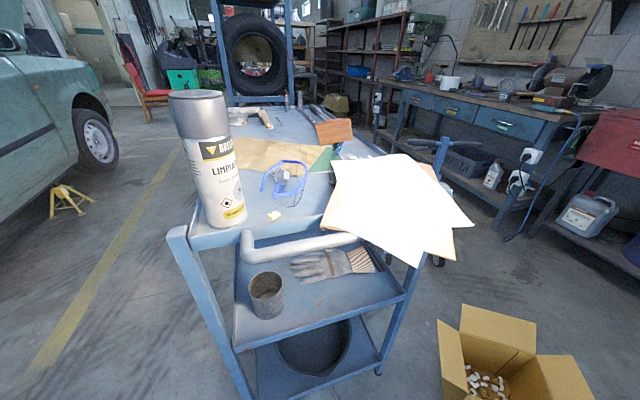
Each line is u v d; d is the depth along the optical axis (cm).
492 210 200.6
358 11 373.5
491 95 187.7
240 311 58.8
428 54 298.1
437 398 88.4
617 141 120.3
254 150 65.3
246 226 34.5
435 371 96.0
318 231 86.2
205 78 630.4
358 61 478.2
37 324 106.0
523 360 84.6
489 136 236.9
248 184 48.9
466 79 252.3
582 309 122.8
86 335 102.8
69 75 179.7
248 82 175.3
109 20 415.5
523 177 148.0
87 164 192.4
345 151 67.6
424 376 94.3
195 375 91.7
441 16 256.7
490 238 168.9
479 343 87.8
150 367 93.5
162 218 174.5
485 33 223.9
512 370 89.3
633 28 141.4
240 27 155.3
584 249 162.6
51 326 105.5
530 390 80.7
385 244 33.3
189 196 201.6
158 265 137.0
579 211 145.8
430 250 33.8
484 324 87.3
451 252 34.2
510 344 84.0
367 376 93.6
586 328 114.0
